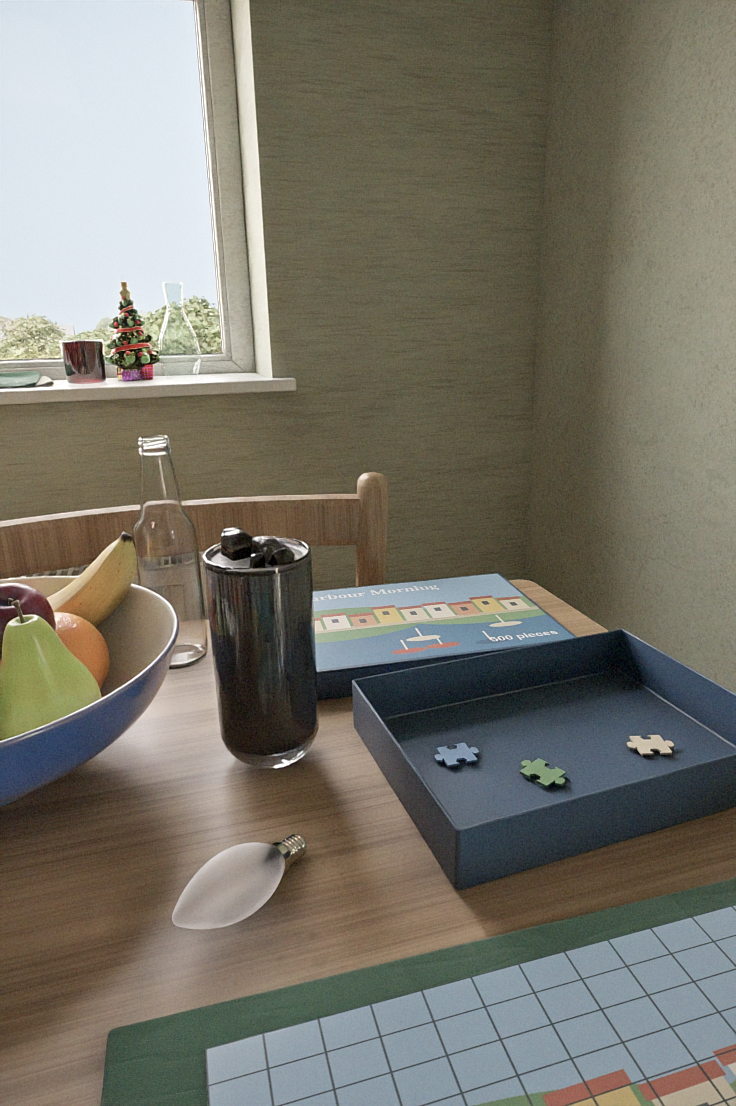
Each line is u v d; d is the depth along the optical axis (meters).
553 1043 0.291
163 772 0.493
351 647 0.617
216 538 0.822
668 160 0.897
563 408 1.191
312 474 1.206
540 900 0.376
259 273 1.148
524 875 0.393
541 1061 0.284
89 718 0.396
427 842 0.416
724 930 0.343
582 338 1.117
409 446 1.242
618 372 1.039
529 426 1.297
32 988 0.332
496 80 1.105
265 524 0.825
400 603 0.712
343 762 0.499
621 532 1.074
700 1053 0.286
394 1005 0.309
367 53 1.042
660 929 0.345
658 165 0.915
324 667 0.581
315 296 1.122
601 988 0.315
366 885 0.389
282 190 1.064
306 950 0.349
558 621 0.726
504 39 1.091
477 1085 0.276
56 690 0.434
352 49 1.035
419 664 0.593
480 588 0.747
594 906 0.372
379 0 1.027
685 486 0.931
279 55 1.011
